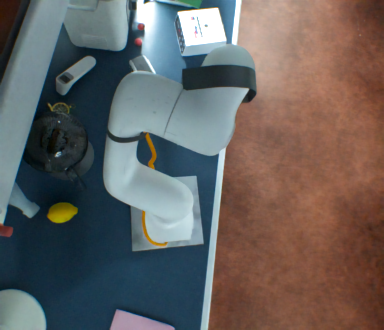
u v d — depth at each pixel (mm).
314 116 1927
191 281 775
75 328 718
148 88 383
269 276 1632
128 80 391
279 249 1676
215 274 1604
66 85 836
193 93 394
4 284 726
